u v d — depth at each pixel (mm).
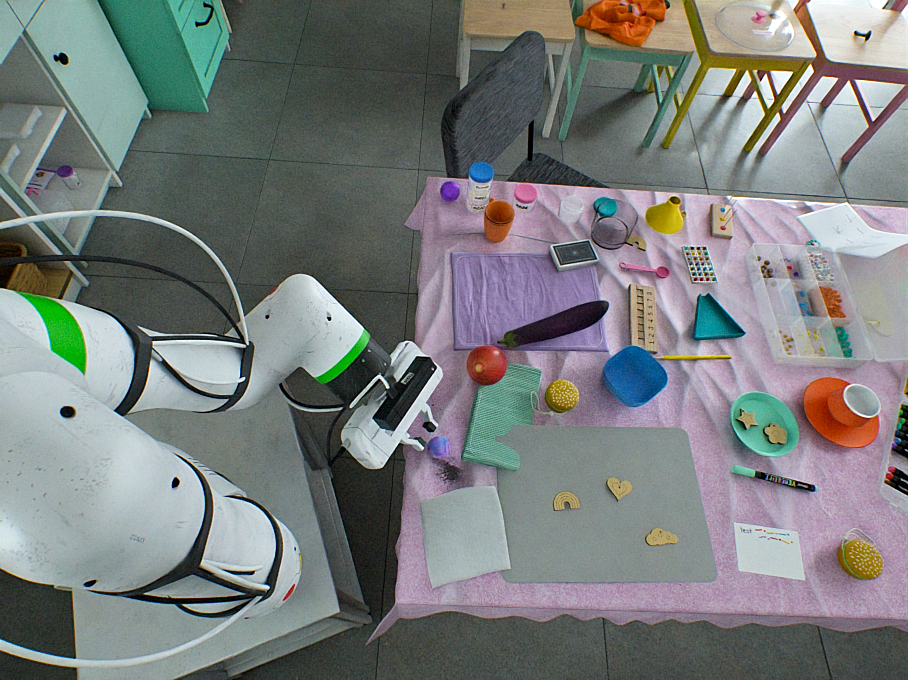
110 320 531
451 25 2717
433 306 1056
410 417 862
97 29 1882
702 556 866
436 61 2578
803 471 946
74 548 303
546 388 989
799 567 869
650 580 844
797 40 2061
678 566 856
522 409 964
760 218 1219
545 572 839
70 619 1418
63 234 1876
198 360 655
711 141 2438
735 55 2006
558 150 2349
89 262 1933
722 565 864
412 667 1416
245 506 585
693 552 868
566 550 856
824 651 1497
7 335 366
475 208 1157
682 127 2469
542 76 1464
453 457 918
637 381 1002
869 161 2442
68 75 1751
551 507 886
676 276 1127
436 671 1416
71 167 1929
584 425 960
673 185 2294
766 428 970
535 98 1485
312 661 1409
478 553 839
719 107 2552
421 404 879
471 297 1069
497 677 1418
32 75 1685
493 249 1130
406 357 879
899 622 893
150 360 553
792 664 1476
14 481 303
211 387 679
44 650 1383
